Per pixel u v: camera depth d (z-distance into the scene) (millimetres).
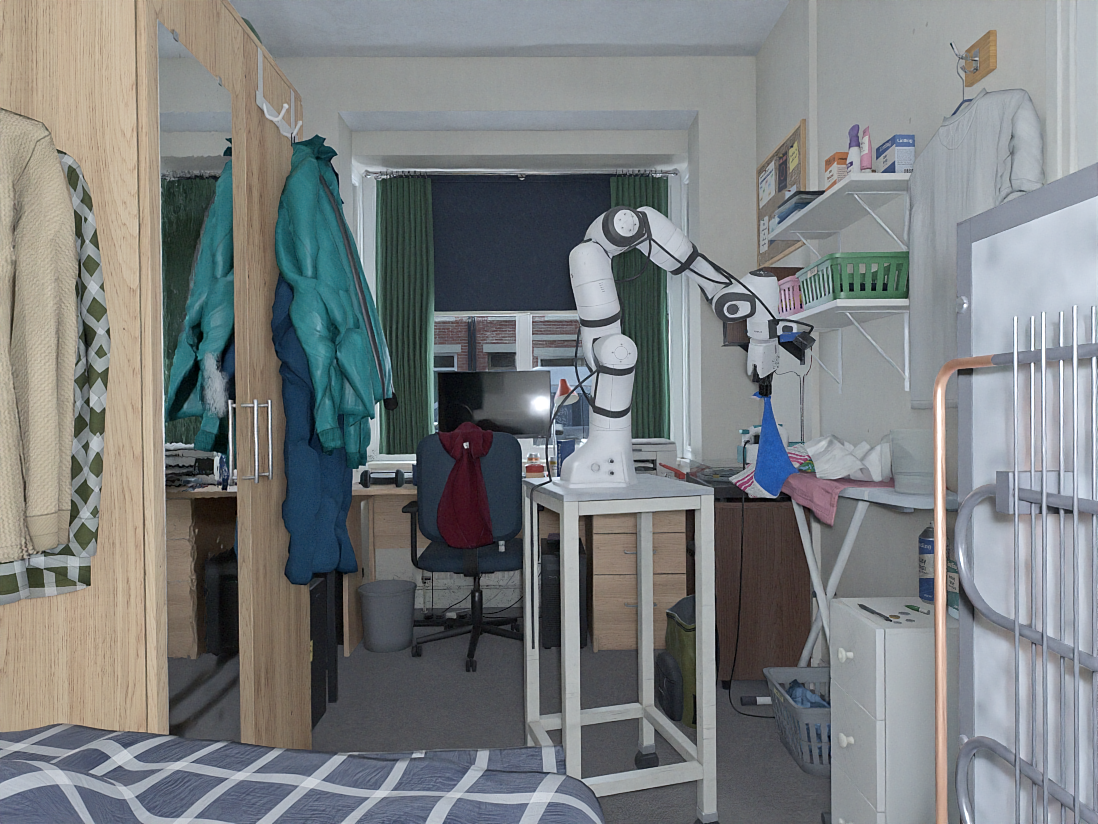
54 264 1027
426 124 3502
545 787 883
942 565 327
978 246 334
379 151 3582
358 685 2826
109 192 1183
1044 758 257
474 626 3169
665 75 3364
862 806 1632
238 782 921
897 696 1558
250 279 1603
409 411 3735
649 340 3747
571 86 3357
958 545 312
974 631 340
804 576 2708
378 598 3179
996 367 322
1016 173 1482
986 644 331
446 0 2881
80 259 1123
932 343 1839
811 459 2190
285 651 1797
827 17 2612
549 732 2401
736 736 2358
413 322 3736
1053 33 1451
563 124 3520
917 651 1557
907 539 2084
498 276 3846
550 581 3186
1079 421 273
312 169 1708
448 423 3415
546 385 3422
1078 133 1412
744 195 3376
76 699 1189
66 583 1148
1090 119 1412
